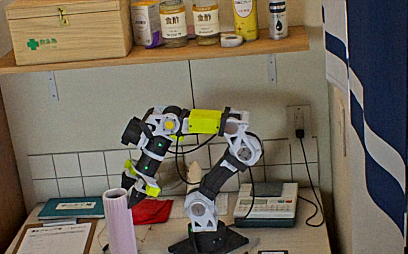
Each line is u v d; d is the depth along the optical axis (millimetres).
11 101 2172
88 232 2046
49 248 1982
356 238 1613
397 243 1608
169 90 2117
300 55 2047
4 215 2117
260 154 1746
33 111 2177
